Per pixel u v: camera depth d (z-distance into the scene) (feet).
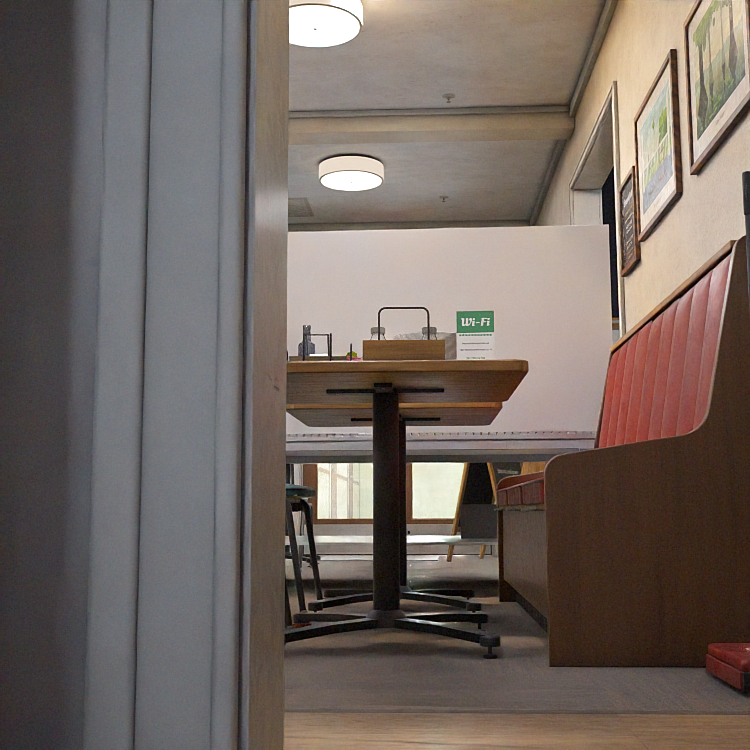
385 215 27.592
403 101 19.906
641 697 6.759
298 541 15.414
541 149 22.585
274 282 2.386
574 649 8.079
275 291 2.400
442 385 9.509
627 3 14.813
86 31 2.195
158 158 2.099
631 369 12.316
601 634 8.084
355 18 15.700
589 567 8.154
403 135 20.524
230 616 1.964
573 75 18.743
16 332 2.117
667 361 10.401
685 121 11.582
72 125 2.169
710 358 8.586
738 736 5.588
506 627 10.817
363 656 8.706
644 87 13.723
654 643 8.056
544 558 8.938
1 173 2.163
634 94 14.382
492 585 16.853
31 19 2.204
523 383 14.833
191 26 2.132
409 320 15.079
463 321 9.000
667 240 12.502
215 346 2.044
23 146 2.168
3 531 2.066
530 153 22.836
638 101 14.117
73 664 2.026
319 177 23.294
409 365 8.594
